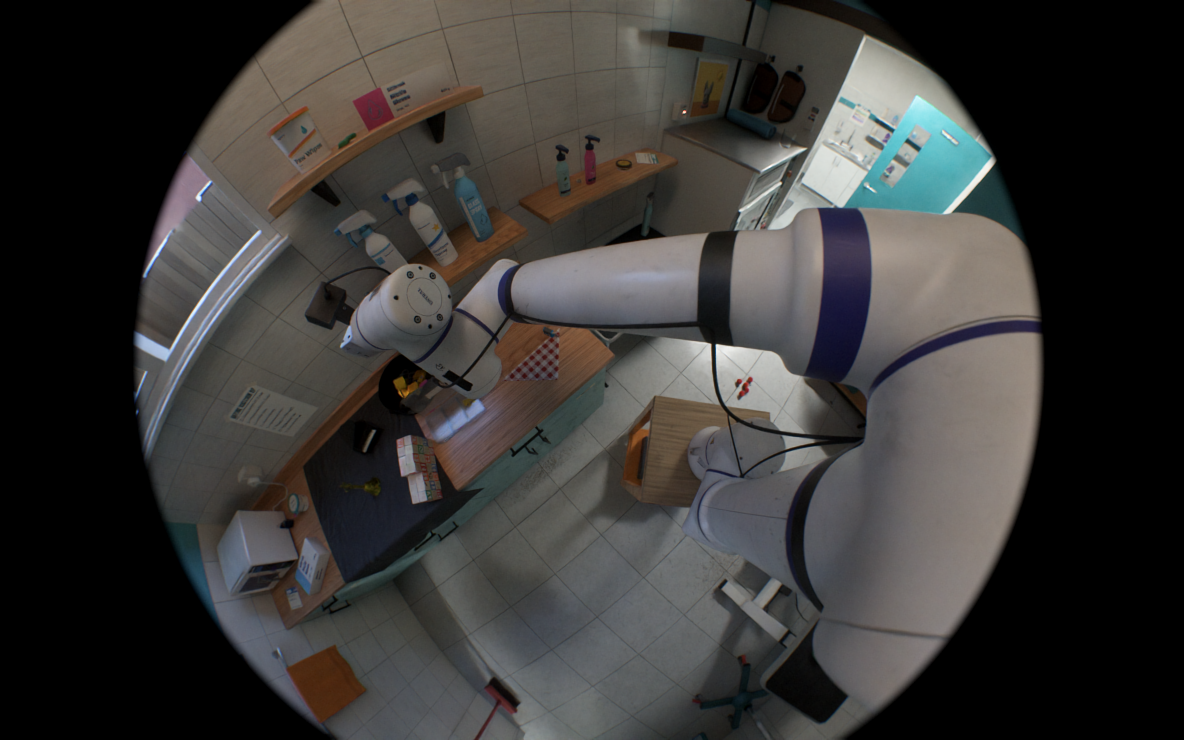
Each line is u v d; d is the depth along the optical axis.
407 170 0.497
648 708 0.844
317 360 0.624
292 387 0.586
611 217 1.258
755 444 0.519
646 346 1.912
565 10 0.360
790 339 0.131
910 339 0.072
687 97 0.870
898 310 0.077
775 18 0.547
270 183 0.261
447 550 1.349
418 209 0.484
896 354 0.081
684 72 0.735
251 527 0.440
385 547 0.630
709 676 0.918
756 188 0.962
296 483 0.702
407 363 0.906
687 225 1.311
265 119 0.169
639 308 0.210
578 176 0.878
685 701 0.844
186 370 0.234
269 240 0.346
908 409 0.065
